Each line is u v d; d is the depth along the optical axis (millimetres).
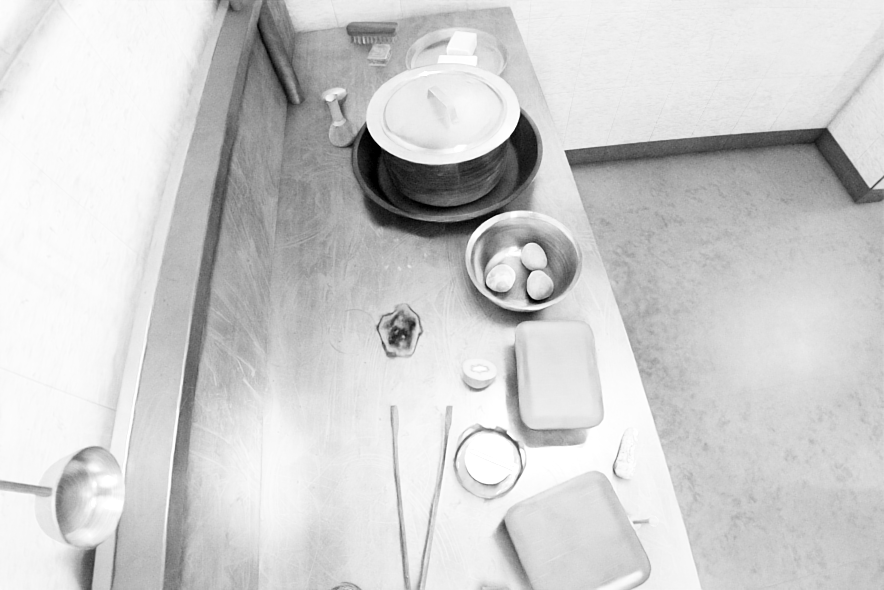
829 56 1542
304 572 636
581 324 704
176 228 540
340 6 1228
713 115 1783
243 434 665
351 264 877
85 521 306
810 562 1225
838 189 1858
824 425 1407
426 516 666
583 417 640
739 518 1299
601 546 550
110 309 474
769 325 1581
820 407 1435
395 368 776
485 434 716
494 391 750
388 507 674
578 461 692
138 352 465
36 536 335
